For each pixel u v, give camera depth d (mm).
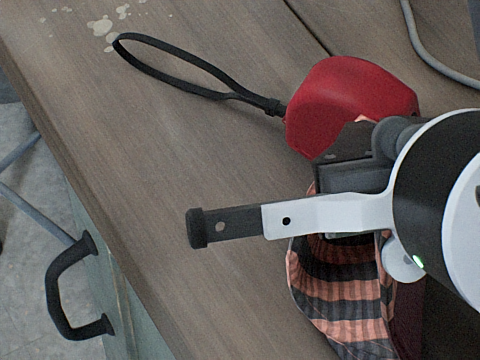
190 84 611
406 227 331
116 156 586
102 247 777
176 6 649
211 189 574
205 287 541
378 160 366
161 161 584
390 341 483
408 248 338
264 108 585
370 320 509
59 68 622
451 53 627
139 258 550
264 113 602
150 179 578
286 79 616
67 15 646
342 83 530
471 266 296
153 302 551
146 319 790
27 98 637
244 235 352
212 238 350
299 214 347
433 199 308
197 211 348
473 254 296
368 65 536
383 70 535
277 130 596
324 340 523
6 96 1745
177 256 551
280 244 554
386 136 360
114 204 569
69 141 592
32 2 652
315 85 537
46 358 1506
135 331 859
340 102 526
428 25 640
